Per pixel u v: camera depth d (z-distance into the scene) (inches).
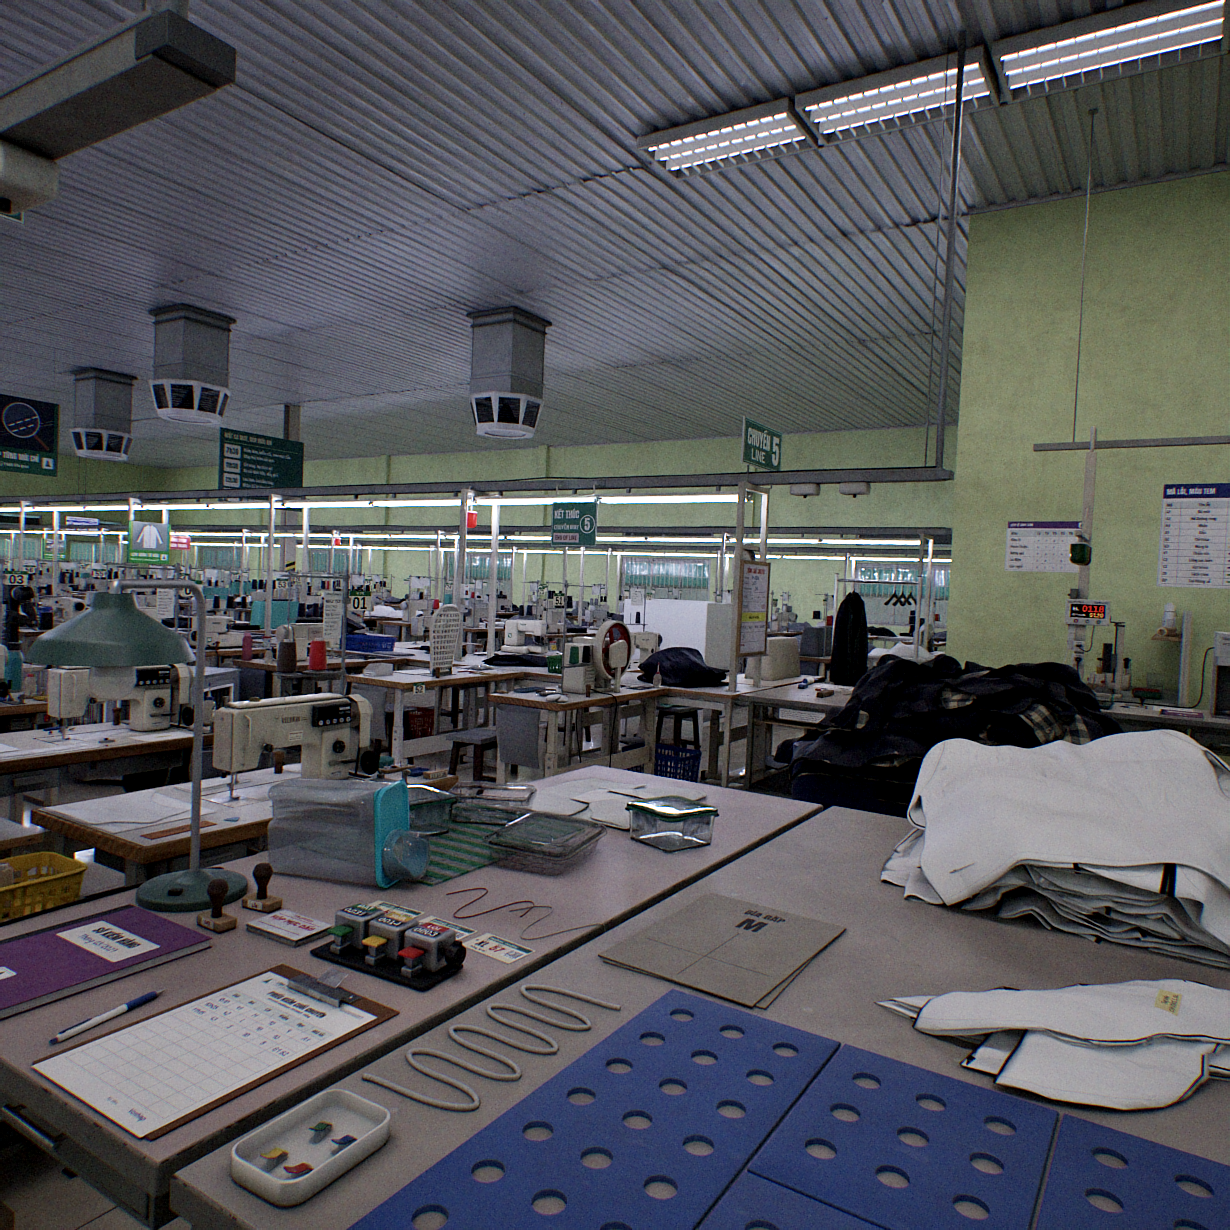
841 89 231.69
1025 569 297.12
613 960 51.12
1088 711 134.41
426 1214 30.39
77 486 1143.33
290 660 116.06
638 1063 40.13
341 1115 35.49
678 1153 33.88
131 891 59.04
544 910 58.89
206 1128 34.51
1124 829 59.49
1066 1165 34.18
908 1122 36.53
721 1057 40.95
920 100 233.04
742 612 233.92
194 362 464.07
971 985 50.31
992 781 67.14
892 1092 38.68
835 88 232.54
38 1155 84.55
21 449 546.99
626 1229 29.98
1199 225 271.01
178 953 49.31
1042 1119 37.16
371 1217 29.80
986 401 303.57
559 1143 34.17
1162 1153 35.20
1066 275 290.41
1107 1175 33.69
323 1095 35.52
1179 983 46.40
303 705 109.33
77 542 1150.09
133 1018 42.60
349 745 115.28
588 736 317.12
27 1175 81.75
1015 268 298.58
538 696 207.14
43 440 557.15
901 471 216.02
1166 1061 40.78
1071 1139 35.86
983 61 214.51
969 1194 32.27
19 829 88.32
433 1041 41.70
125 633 46.88
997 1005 43.19
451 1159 32.95
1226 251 267.41
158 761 141.99
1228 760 267.53
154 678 141.93
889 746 132.74
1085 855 56.78
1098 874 56.93
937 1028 43.88
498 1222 29.83
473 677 242.30
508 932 54.96
